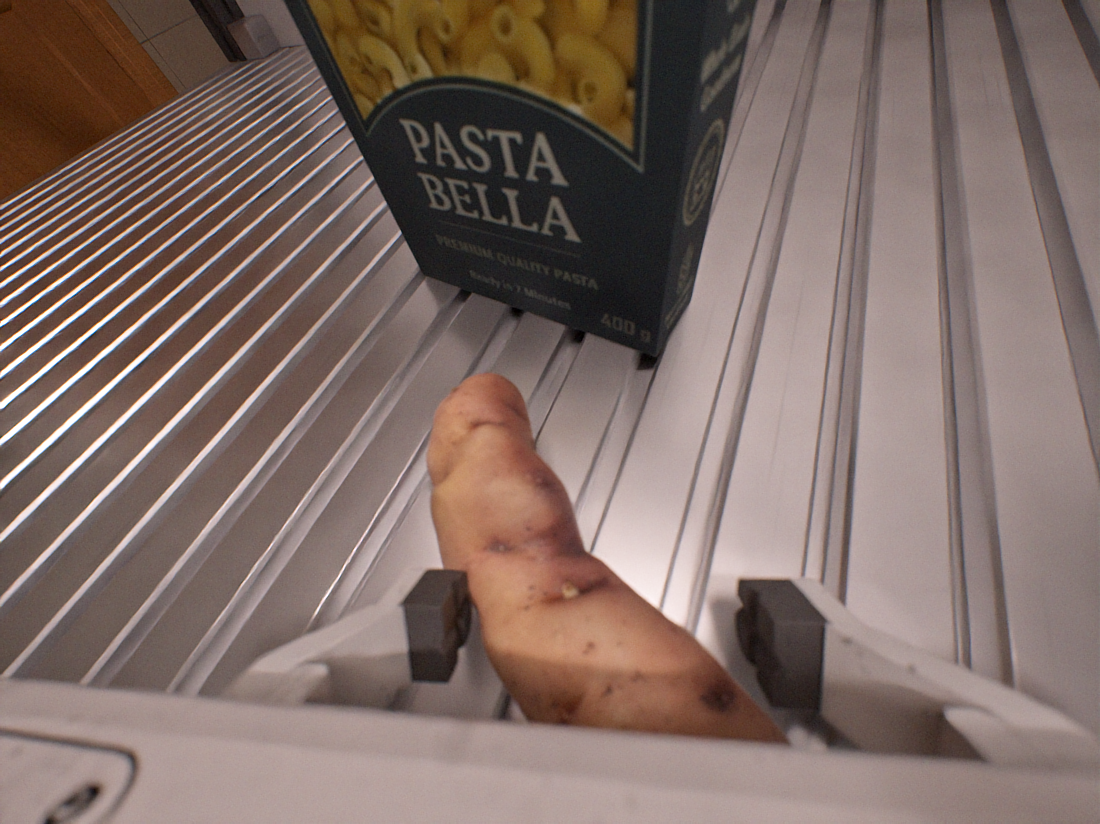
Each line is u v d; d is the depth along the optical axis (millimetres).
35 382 230
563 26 84
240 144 375
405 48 110
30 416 211
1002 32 244
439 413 118
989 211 161
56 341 245
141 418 192
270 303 223
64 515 168
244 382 192
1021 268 144
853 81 232
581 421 145
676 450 132
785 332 149
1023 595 96
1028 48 217
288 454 163
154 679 124
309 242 256
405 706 118
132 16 1197
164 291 253
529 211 131
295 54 522
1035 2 241
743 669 99
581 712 69
